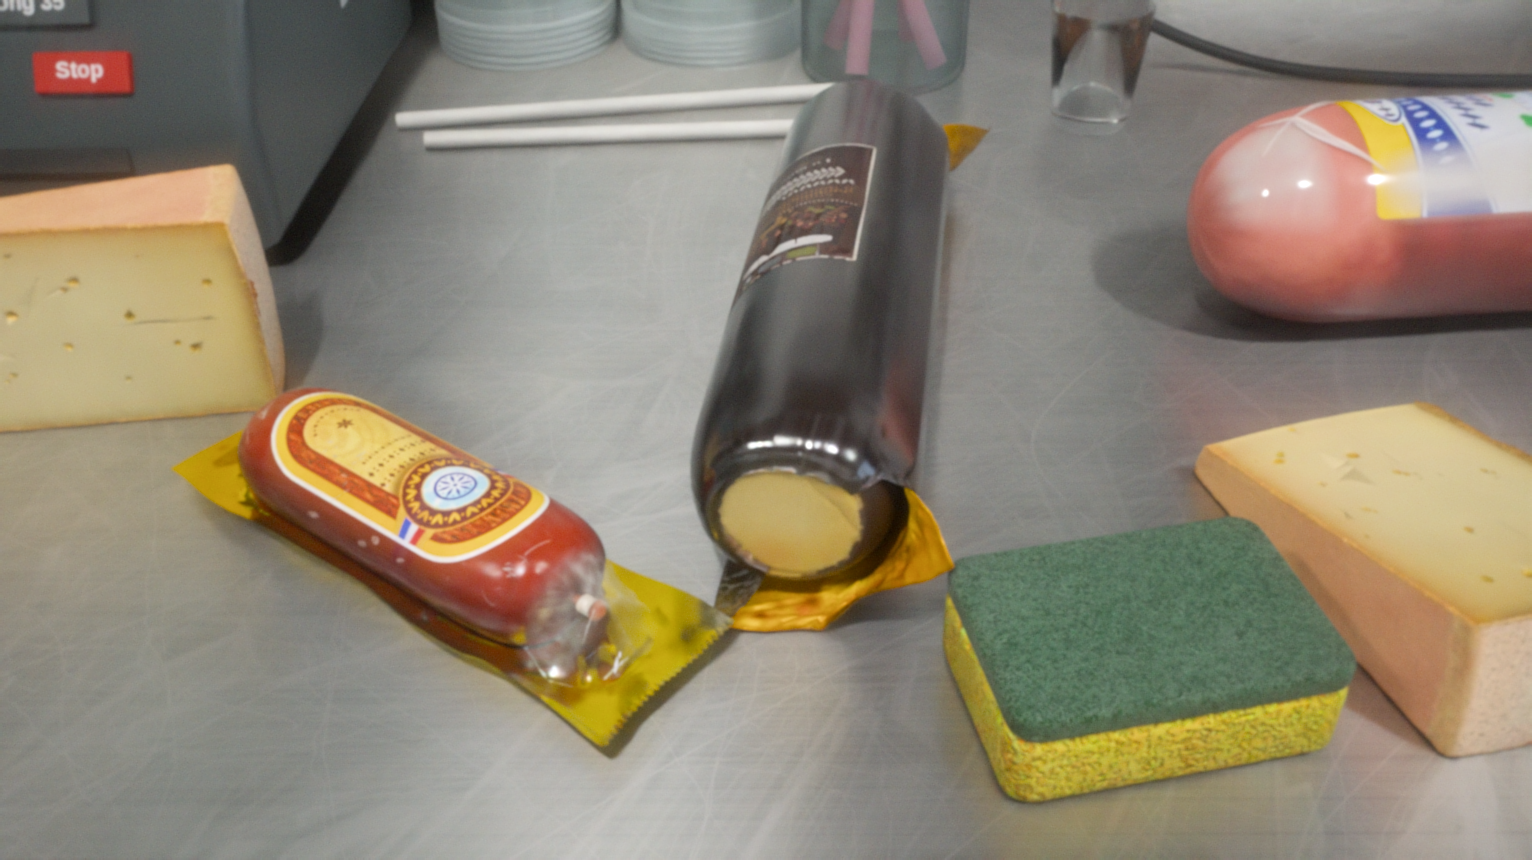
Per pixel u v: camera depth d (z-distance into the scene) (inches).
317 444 16.83
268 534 17.83
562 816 14.19
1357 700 15.26
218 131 21.66
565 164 26.35
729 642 16.14
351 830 14.10
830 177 19.58
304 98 23.89
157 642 16.30
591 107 27.85
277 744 15.02
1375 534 15.51
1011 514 17.89
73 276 18.40
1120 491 18.23
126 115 21.57
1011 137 26.97
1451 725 14.35
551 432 19.49
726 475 15.38
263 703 15.50
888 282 17.75
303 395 17.63
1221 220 20.04
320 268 23.33
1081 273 22.76
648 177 25.85
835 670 15.75
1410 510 15.90
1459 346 20.84
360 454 16.58
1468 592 14.24
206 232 18.28
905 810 14.18
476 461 16.67
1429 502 16.02
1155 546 15.47
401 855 13.84
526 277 22.97
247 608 16.74
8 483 18.78
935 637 16.15
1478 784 14.32
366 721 15.26
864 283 17.43
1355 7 32.29
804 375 15.66
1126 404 19.79
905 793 14.35
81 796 14.50
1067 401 19.88
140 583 17.13
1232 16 31.96
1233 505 17.63
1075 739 13.72
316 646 16.20
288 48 23.15
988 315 21.77
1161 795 14.27
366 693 15.60
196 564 17.39
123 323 18.89
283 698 15.56
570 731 15.10
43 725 15.30
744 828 14.03
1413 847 13.71
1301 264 19.59
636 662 15.43
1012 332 21.36
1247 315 21.64
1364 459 17.19
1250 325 21.41
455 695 15.55
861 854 13.76
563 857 13.79
